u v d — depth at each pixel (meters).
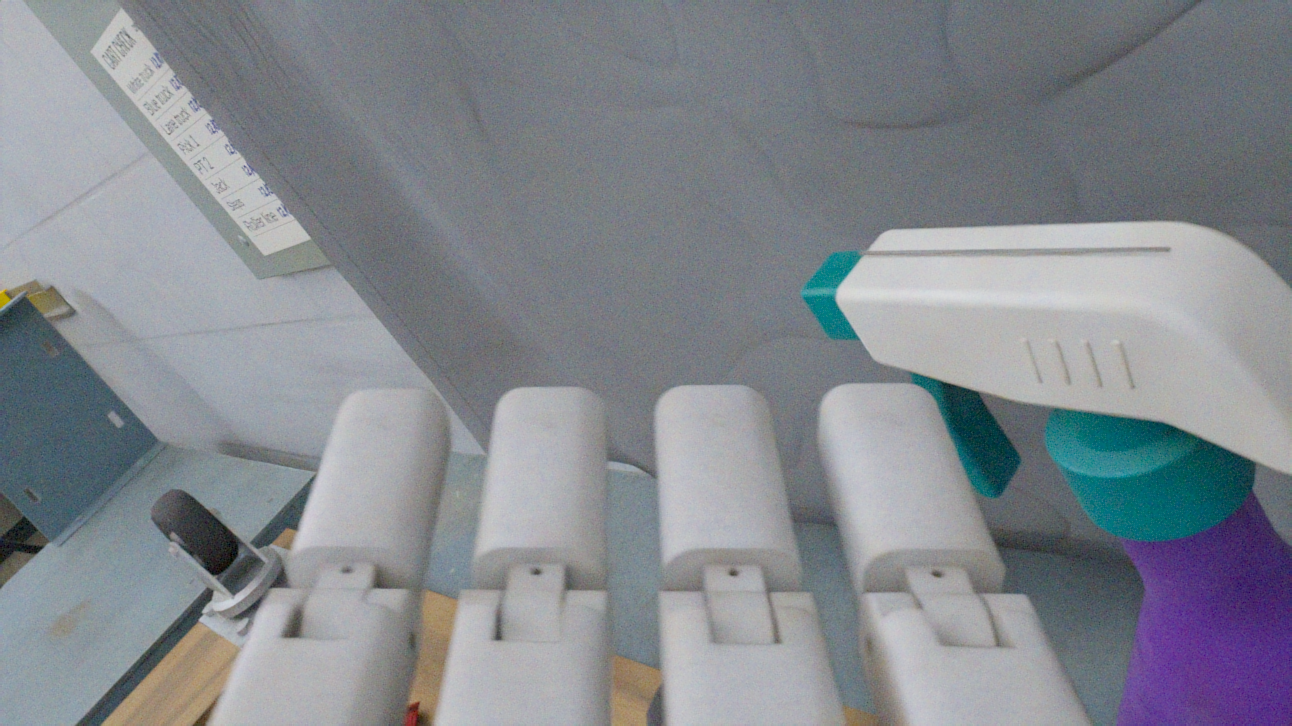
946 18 0.273
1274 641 0.216
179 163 0.887
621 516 0.722
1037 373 0.208
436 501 0.128
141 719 0.786
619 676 0.549
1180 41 0.248
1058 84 0.271
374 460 0.125
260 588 0.807
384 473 0.123
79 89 0.974
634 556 0.677
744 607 0.104
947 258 0.221
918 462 0.118
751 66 0.320
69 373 1.569
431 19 0.420
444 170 0.472
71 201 1.246
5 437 1.514
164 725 0.756
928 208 0.314
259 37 0.541
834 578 0.558
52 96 1.037
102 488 1.577
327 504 0.119
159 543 1.253
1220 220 0.271
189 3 0.548
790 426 0.441
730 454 0.122
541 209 0.452
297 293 0.961
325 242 0.612
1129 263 0.189
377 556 0.114
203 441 1.686
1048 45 0.265
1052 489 0.369
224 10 0.542
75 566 1.380
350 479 0.122
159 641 1.031
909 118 0.298
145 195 1.055
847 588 0.547
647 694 0.527
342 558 0.114
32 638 1.251
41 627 1.264
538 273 0.479
